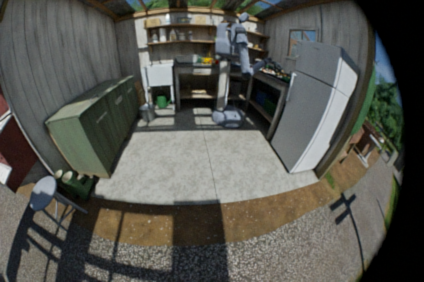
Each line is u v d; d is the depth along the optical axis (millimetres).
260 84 2378
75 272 471
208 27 1789
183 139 1729
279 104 1247
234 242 728
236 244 712
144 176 1286
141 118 2274
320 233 488
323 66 459
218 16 1609
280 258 509
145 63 2334
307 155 901
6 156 396
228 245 719
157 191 1145
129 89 1750
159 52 2187
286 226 703
